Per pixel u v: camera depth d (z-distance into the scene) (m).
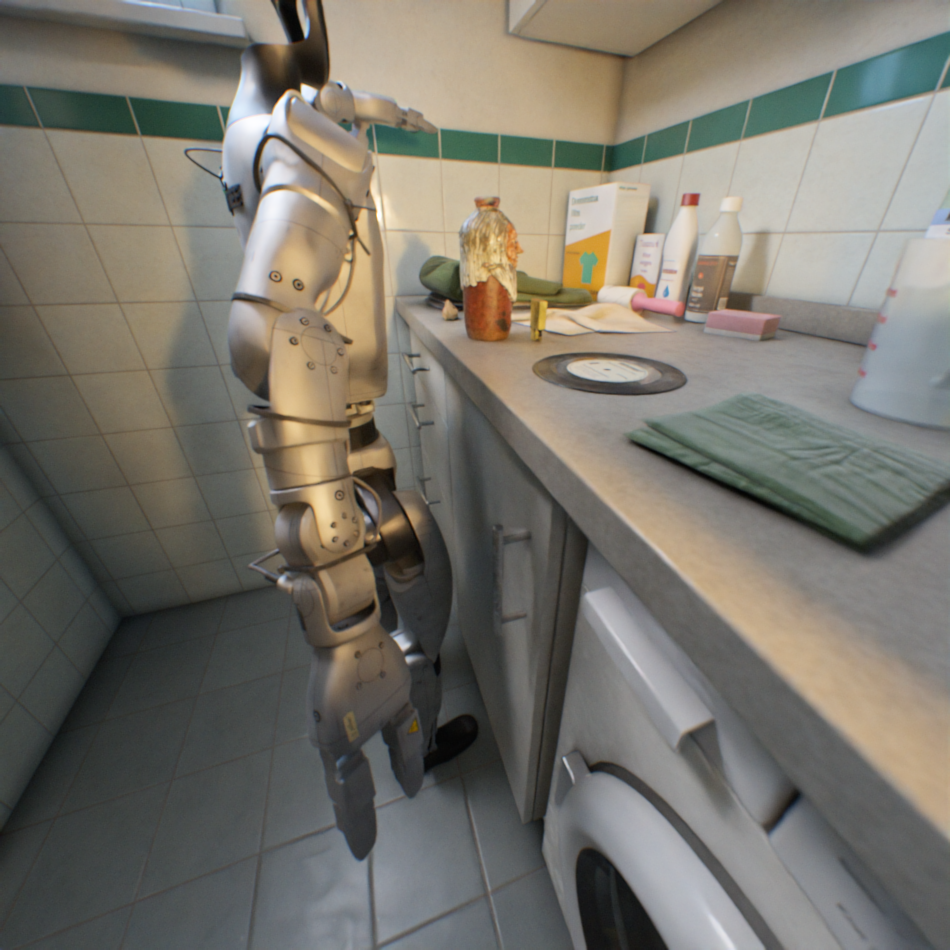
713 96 0.795
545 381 0.428
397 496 0.574
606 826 0.346
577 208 1.040
